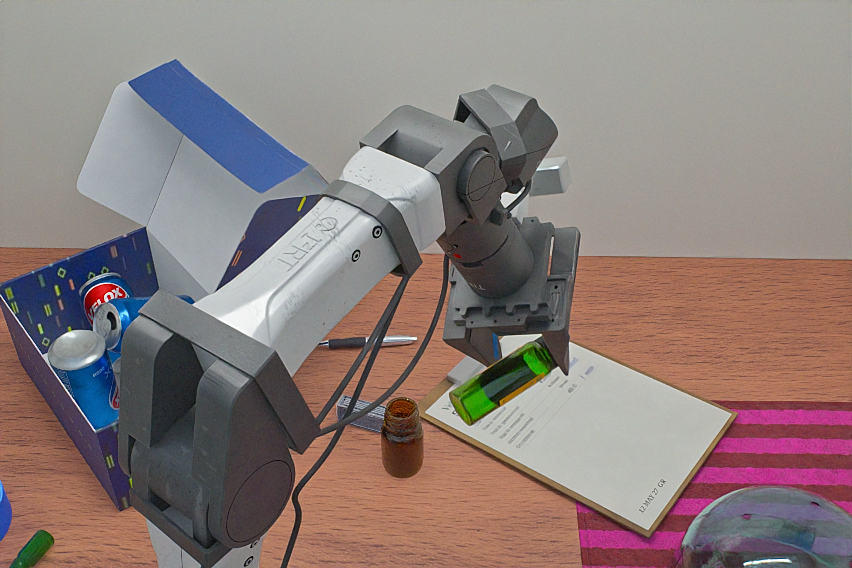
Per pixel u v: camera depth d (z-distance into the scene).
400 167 0.653
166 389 0.588
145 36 1.272
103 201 1.265
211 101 1.143
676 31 1.245
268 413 0.571
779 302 1.386
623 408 1.218
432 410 1.225
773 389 1.258
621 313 1.370
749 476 1.146
